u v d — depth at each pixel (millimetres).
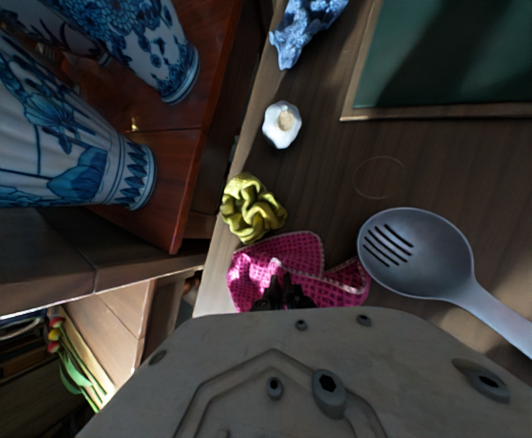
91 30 149
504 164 112
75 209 418
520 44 102
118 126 345
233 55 290
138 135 305
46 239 179
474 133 119
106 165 198
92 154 179
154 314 362
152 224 275
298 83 184
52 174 154
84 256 170
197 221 336
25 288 109
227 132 350
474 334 117
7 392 1370
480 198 117
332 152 167
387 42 137
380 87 139
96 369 371
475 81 112
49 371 1637
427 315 130
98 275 154
